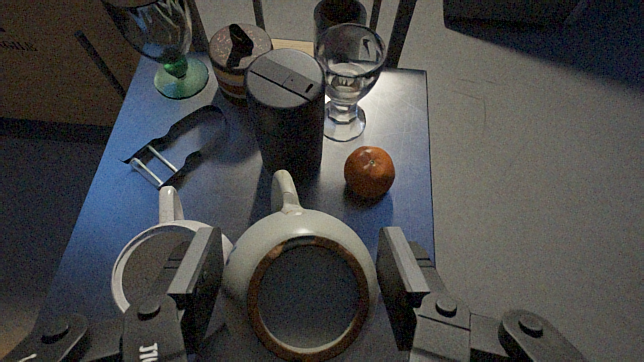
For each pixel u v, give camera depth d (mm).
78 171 1234
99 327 92
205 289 112
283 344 115
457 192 1218
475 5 1442
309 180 481
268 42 483
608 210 1197
